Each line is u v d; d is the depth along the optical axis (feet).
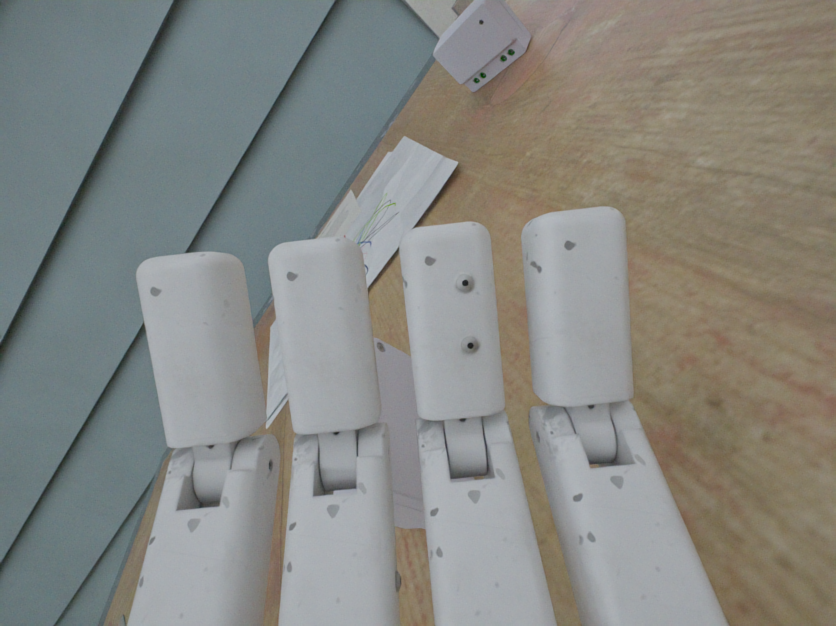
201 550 0.176
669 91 0.530
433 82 1.574
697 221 0.409
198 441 0.195
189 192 2.044
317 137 2.101
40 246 1.967
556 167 0.649
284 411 1.110
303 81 1.991
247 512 0.188
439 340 0.189
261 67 1.897
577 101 0.693
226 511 0.185
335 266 0.185
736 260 0.361
